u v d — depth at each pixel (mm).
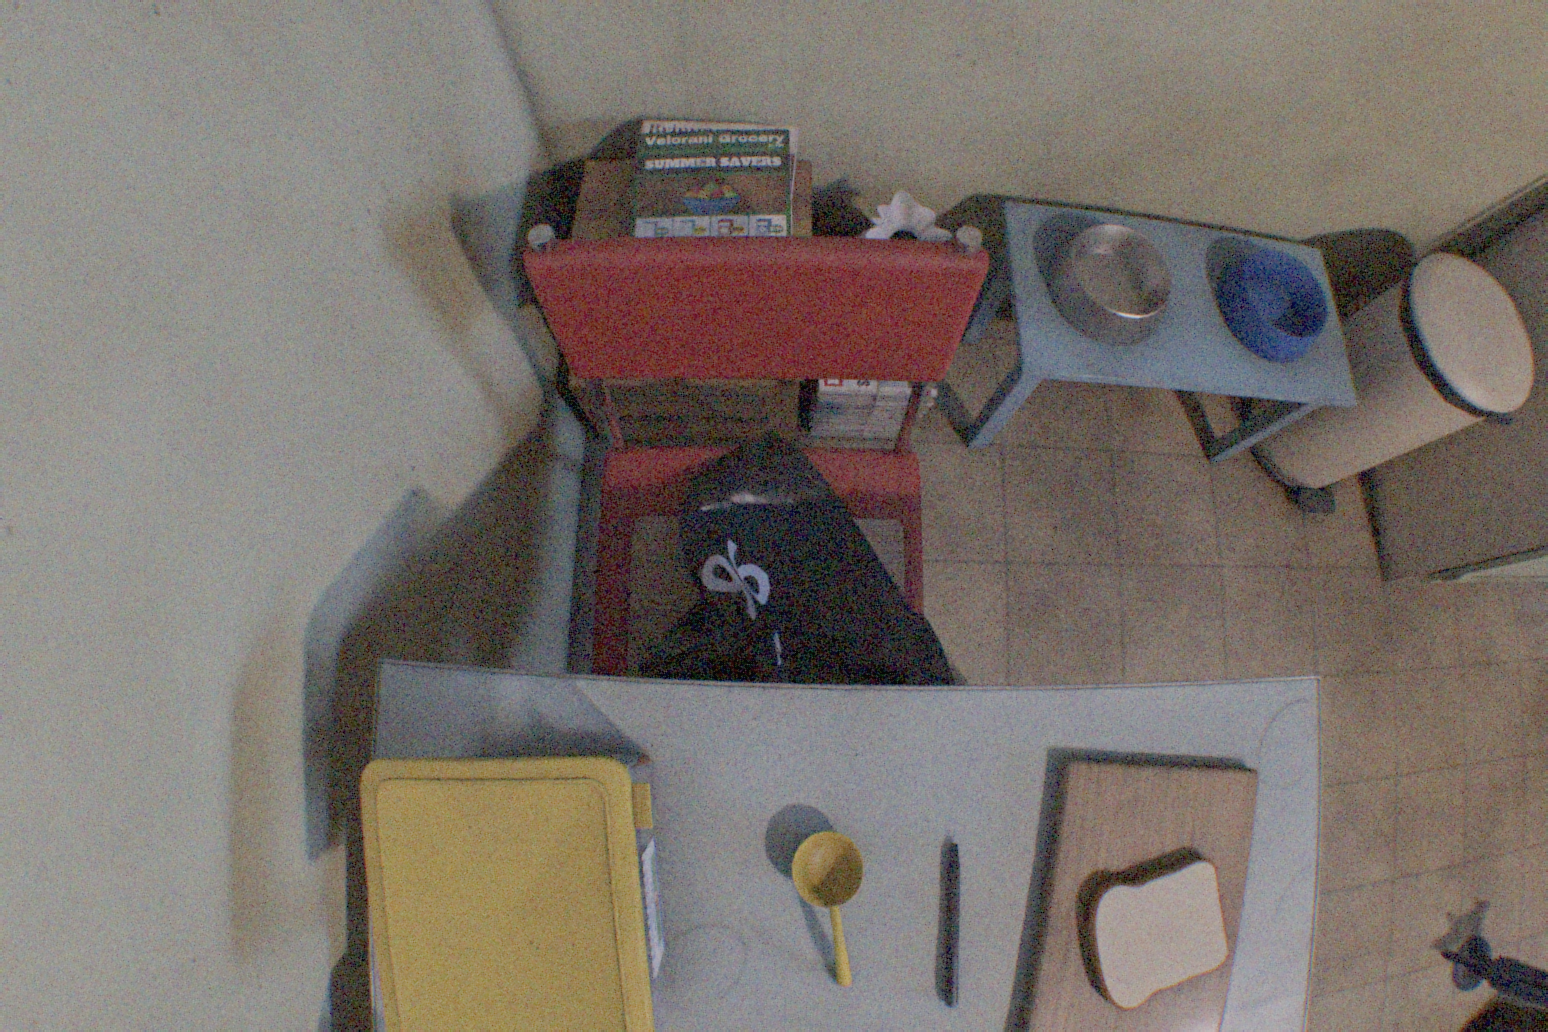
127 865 312
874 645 796
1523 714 1241
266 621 467
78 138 262
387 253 611
